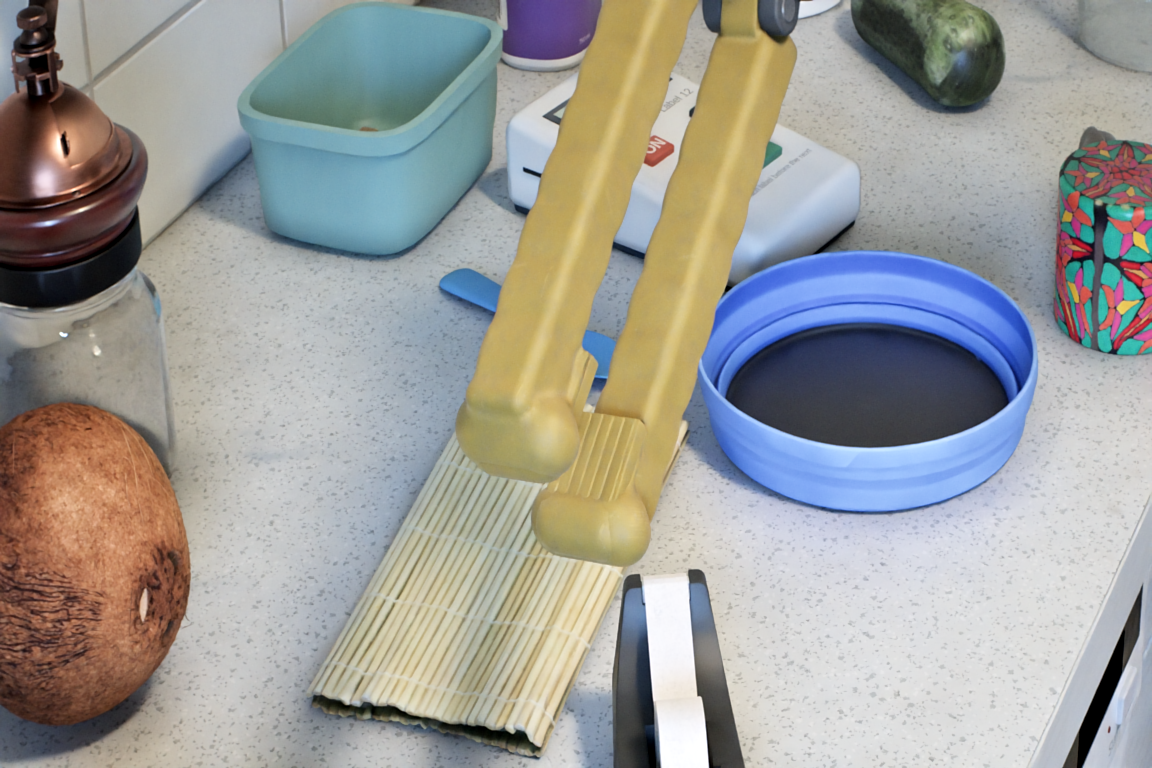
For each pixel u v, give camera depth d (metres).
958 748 1.117
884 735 1.125
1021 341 1.329
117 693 1.111
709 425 1.319
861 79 1.625
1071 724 1.169
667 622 1.083
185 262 1.468
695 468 1.289
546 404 0.882
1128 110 1.587
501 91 1.626
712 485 1.277
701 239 0.961
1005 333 1.342
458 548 1.225
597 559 0.930
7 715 1.151
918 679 1.155
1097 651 1.196
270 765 1.120
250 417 1.338
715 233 0.965
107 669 1.093
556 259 0.893
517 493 1.261
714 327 1.338
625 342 0.960
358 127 1.570
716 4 0.992
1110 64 1.638
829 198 1.437
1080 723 1.187
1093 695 1.204
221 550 1.246
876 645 1.174
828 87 1.617
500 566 1.215
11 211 1.177
